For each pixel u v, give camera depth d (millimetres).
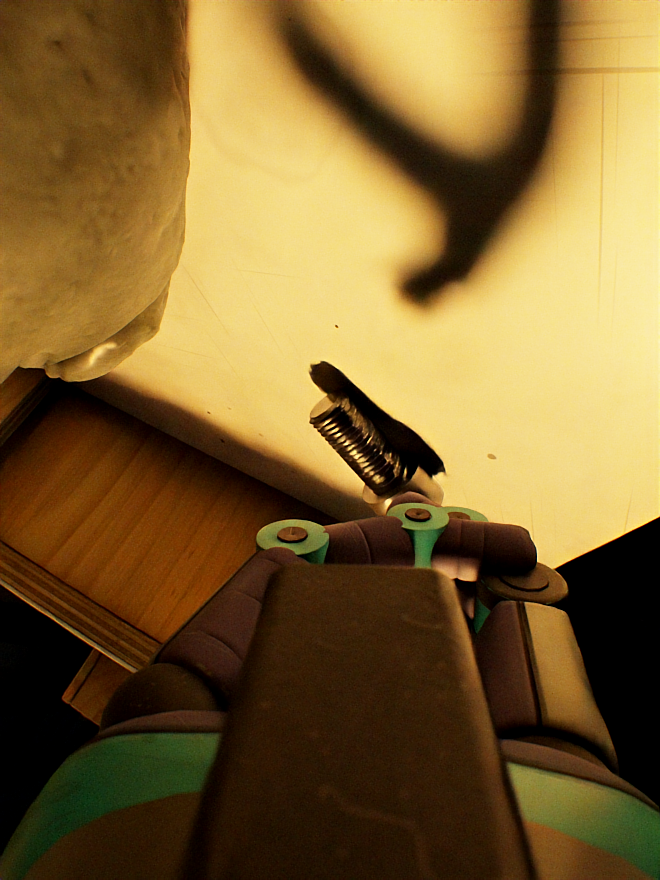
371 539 97
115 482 368
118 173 83
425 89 95
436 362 161
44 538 347
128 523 353
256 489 367
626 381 129
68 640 1207
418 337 155
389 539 98
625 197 93
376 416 207
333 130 112
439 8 83
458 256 124
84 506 359
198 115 126
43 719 1209
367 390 194
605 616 1735
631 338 118
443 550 99
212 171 140
